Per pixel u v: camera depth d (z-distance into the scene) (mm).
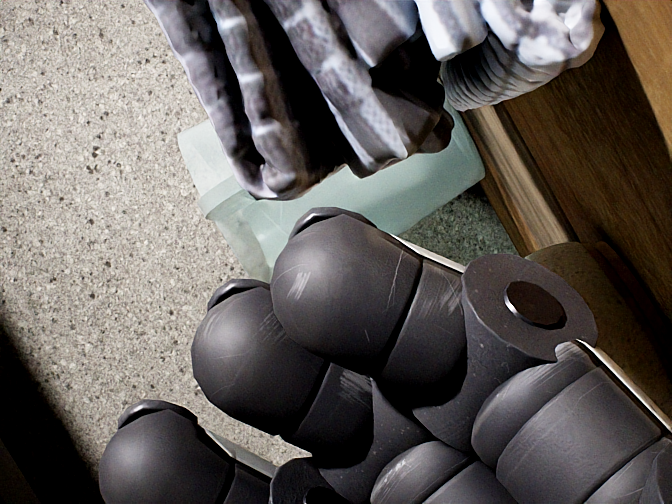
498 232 764
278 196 241
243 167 240
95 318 770
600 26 225
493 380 155
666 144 240
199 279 768
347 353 157
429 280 156
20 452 780
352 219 161
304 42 231
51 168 760
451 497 171
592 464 146
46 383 775
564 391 151
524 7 226
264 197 243
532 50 226
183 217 763
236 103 238
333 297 154
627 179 300
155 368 774
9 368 774
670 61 206
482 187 743
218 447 185
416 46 247
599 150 314
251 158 241
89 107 756
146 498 178
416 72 265
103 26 750
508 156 513
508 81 254
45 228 764
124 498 179
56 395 776
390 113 234
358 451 180
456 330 155
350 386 175
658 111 232
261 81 233
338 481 184
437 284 156
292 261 157
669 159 244
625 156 284
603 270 365
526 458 151
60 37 751
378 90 234
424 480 172
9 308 770
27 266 767
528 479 151
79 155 759
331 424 175
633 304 358
